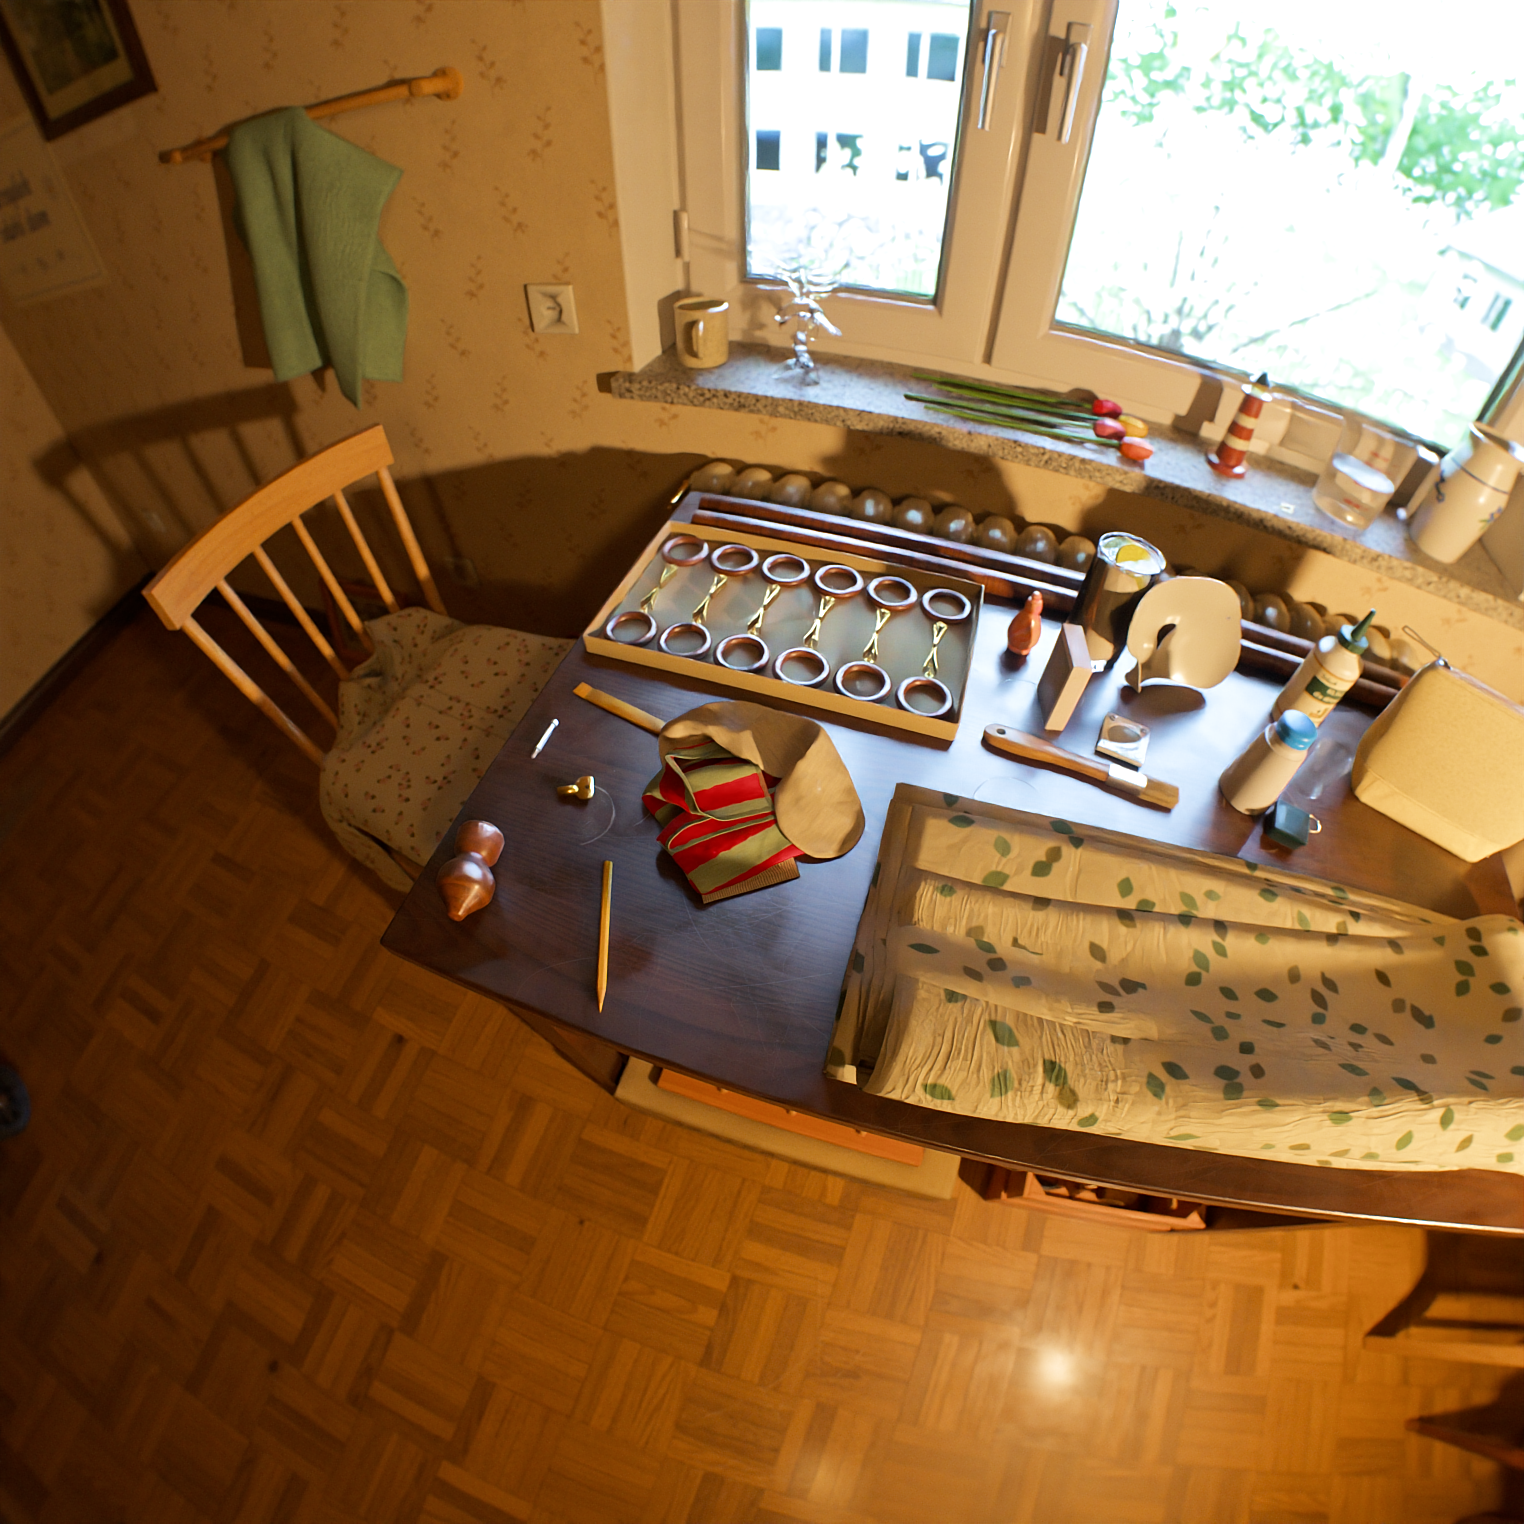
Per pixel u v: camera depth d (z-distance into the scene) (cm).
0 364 122.7
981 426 86.8
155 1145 96.9
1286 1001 46.8
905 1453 75.7
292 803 147.9
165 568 62.8
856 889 56.3
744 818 58.7
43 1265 78.3
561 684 70.0
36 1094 98.2
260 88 67.7
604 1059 94.7
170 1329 77.0
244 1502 62.0
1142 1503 67.1
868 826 60.0
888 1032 41.1
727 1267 94.8
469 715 88.4
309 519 147.6
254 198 74.5
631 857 57.9
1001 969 48.2
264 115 67.1
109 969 118.0
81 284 103.3
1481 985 43.8
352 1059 112.7
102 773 151.7
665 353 101.7
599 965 51.2
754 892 56.1
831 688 69.5
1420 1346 67.3
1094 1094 38.3
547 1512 68.5
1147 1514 65.9
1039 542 89.4
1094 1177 41.7
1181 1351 81.9
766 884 56.2
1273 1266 88.6
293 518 77.8
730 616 75.9
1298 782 63.0
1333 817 60.3
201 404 125.8
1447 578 72.8
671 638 73.7
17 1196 84.8
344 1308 85.1
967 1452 75.3
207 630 187.6
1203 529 87.3
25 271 102.5
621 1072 105.8
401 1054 114.2
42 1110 96.4
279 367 94.5
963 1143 43.7
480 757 84.1
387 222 84.3
